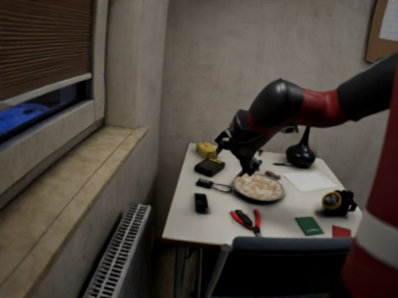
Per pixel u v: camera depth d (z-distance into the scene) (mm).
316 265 553
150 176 1222
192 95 1229
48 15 442
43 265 303
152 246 1468
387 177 180
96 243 603
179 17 1090
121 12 729
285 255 530
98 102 760
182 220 728
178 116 1275
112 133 808
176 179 1412
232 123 605
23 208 408
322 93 538
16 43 367
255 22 1071
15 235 342
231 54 1140
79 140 710
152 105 1086
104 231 659
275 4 1027
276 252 531
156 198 1454
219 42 1123
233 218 757
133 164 901
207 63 1165
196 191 880
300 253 533
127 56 784
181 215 749
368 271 175
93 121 745
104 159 635
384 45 1019
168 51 1156
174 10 1078
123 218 719
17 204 414
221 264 535
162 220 1531
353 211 816
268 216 777
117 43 769
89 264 557
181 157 1359
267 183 957
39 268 296
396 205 165
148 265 834
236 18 1072
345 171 1314
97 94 744
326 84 1146
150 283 920
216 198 851
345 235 686
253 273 571
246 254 531
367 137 1225
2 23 330
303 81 1154
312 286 615
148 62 917
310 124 541
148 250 810
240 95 1210
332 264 553
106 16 691
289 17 1044
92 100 723
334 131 1233
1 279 266
